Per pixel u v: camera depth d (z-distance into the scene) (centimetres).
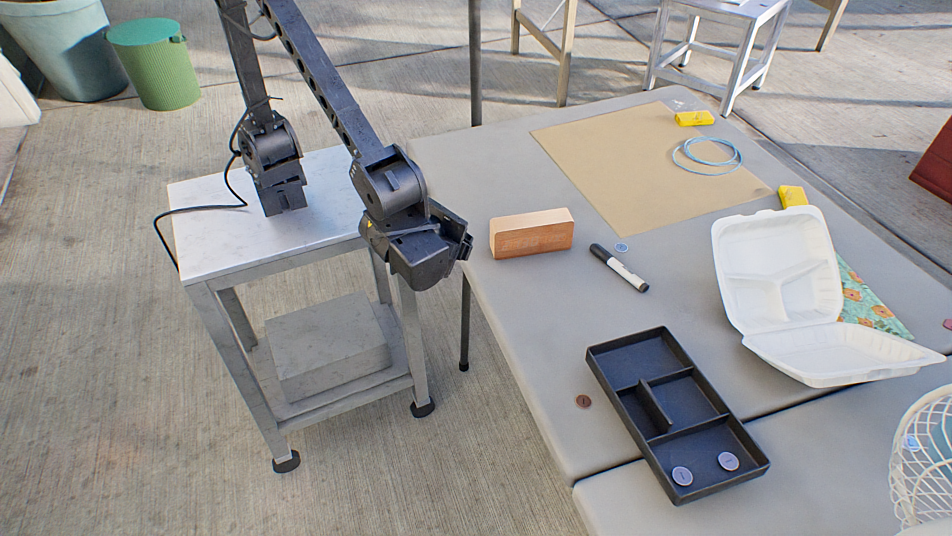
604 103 148.3
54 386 180.2
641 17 369.2
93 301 204.7
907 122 276.1
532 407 87.6
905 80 303.5
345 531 147.4
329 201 121.2
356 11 384.0
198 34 360.8
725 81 308.7
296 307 201.0
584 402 86.1
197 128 284.3
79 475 159.8
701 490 70.5
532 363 91.4
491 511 150.1
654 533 73.1
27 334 194.9
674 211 117.4
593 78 314.7
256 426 168.8
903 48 328.1
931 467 50.2
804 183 123.0
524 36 353.6
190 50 345.2
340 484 156.0
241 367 125.4
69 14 274.4
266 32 362.2
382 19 374.5
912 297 100.1
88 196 247.1
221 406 173.8
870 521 74.1
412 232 75.6
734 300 97.8
